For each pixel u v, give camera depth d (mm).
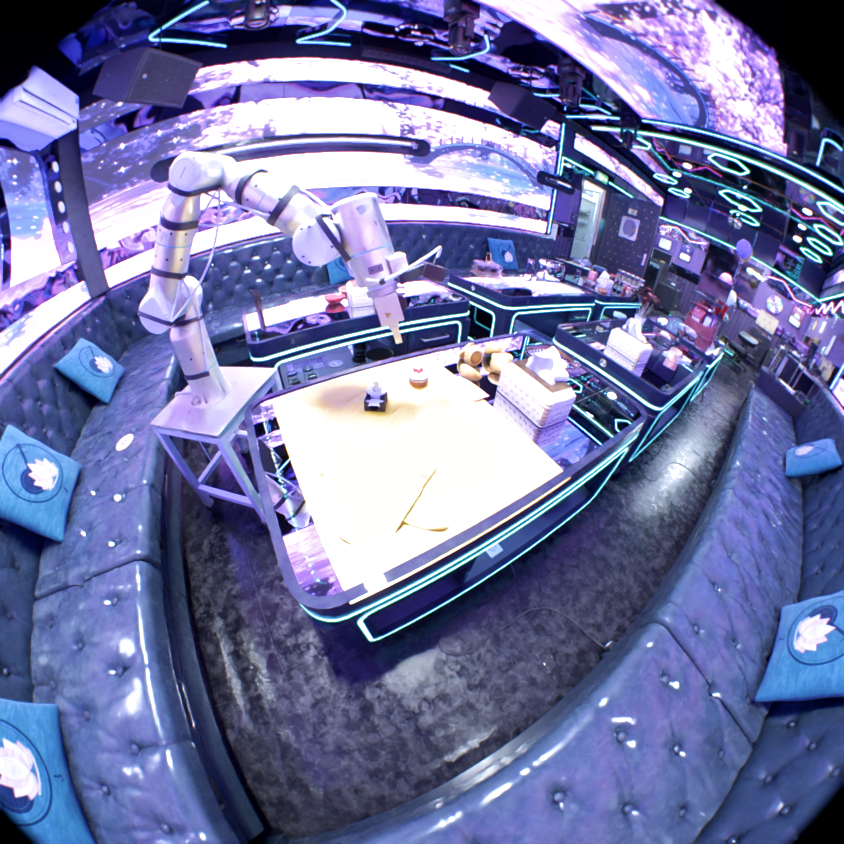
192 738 419
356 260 515
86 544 597
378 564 505
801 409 1343
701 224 3395
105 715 286
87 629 423
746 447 1057
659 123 1203
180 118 886
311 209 514
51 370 804
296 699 733
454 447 713
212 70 676
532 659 848
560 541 1183
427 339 1528
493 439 737
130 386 1285
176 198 373
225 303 2136
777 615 442
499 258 3045
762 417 1359
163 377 1308
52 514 560
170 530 938
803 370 1356
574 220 3449
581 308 2072
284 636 884
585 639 878
